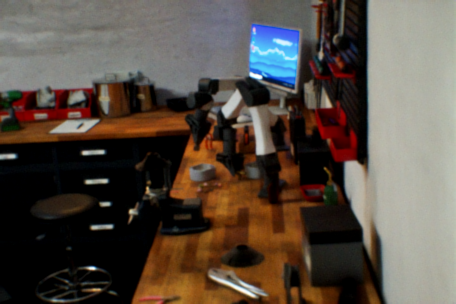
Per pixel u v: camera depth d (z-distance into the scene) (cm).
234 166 304.1
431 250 142.5
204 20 442.4
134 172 409.0
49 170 410.5
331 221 209.5
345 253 205.3
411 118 154.8
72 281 364.4
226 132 306.3
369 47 209.5
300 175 289.8
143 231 418.6
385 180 192.2
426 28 137.1
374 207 214.4
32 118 443.8
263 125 285.4
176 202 255.1
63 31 448.8
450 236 126.8
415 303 161.0
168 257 233.9
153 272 223.8
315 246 204.5
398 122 169.2
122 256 446.5
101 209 416.0
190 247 240.5
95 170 409.5
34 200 416.0
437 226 136.3
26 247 471.0
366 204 231.4
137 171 408.4
